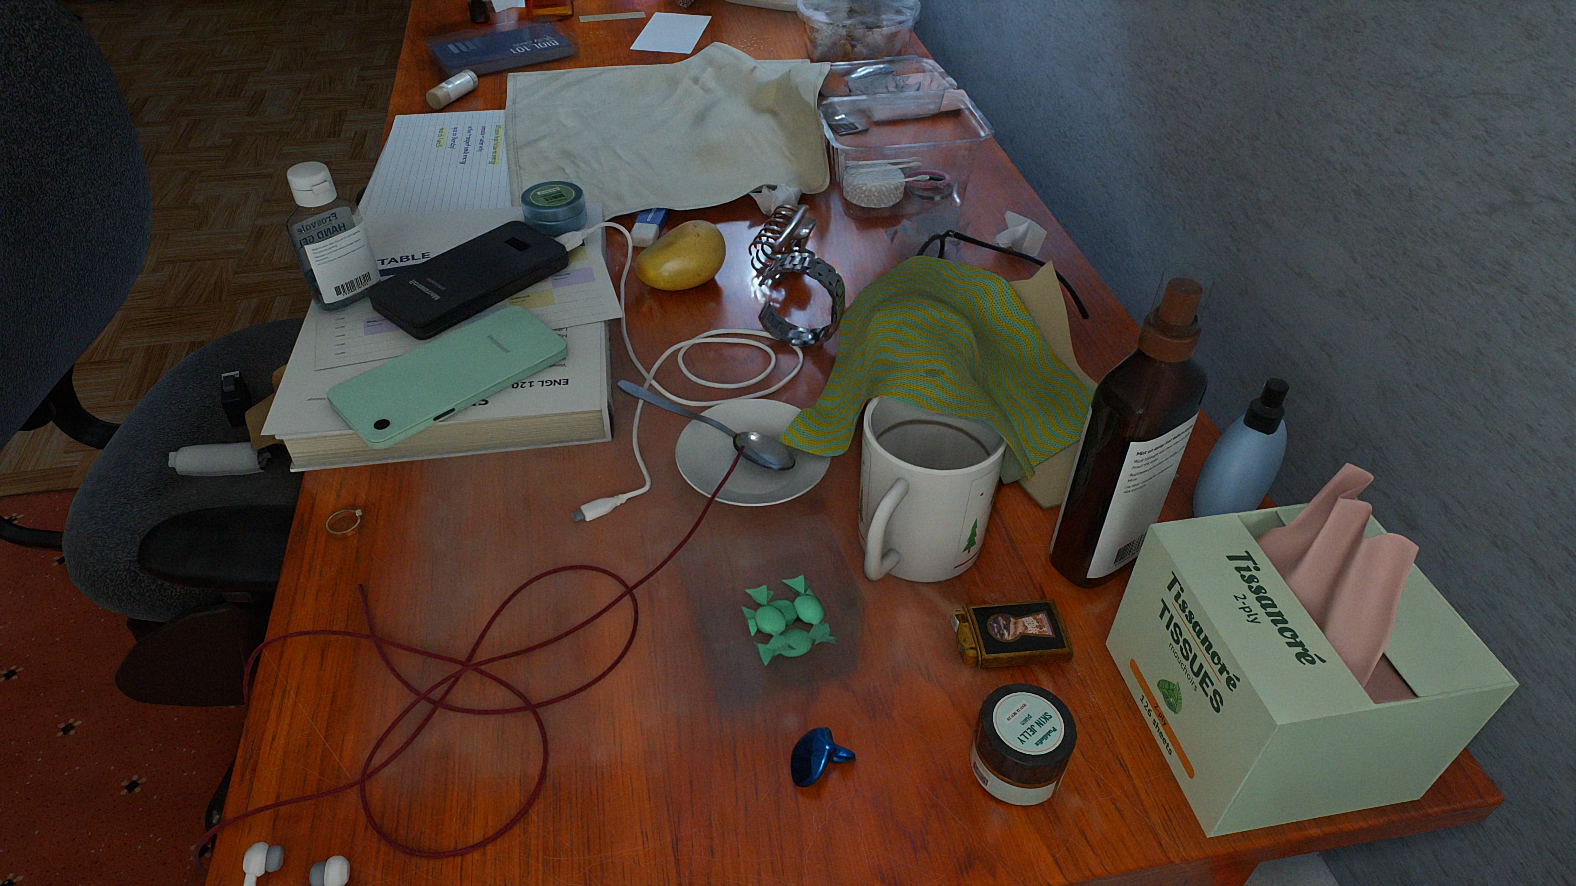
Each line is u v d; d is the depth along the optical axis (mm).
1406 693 456
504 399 677
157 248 2250
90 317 1148
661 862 476
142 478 1103
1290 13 728
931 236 814
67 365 1133
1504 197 575
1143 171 947
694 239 807
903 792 503
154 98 2823
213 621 963
